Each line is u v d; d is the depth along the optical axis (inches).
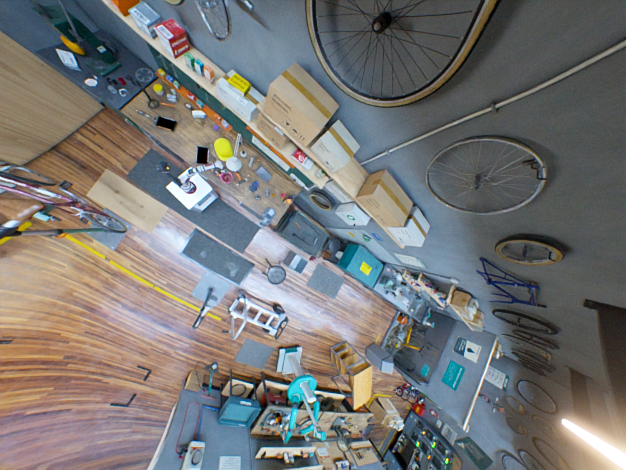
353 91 30.55
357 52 26.68
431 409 218.28
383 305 183.27
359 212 77.93
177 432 67.63
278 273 107.42
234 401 88.40
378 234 94.25
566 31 14.03
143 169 89.49
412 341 186.73
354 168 51.68
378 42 23.56
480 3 13.52
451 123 27.72
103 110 77.34
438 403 129.42
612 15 13.16
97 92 57.12
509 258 41.60
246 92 44.89
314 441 105.18
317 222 143.77
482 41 16.73
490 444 160.83
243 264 118.09
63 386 72.25
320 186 64.14
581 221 25.47
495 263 53.11
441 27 17.77
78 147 73.30
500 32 15.52
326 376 152.11
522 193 29.03
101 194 79.48
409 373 154.71
